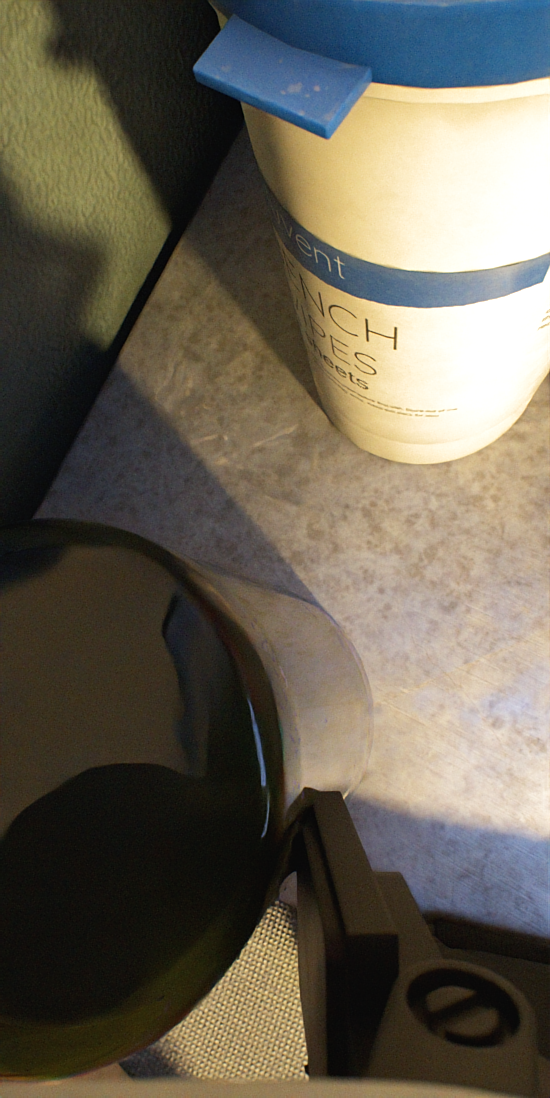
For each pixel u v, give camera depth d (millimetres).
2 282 187
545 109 72
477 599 191
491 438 192
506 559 191
